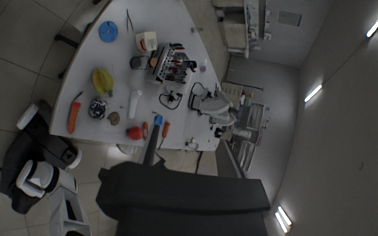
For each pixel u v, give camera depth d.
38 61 0.511
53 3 0.411
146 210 0.053
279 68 4.504
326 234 0.976
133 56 0.555
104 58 0.429
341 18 1.127
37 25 0.395
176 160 3.076
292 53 3.614
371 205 0.493
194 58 1.087
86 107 0.423
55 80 0.685
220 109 1.109
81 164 1.060
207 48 3.056
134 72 0.594
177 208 0.057
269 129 4.372
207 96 1.233
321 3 1.433
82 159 1.066
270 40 3.584
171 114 1.003
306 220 1.641
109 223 1.481
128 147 1.000
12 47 0.302
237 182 0.079
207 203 0.062
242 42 3.654
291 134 4.029
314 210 1.551
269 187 4.012
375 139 0.672
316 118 2.507
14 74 0.376
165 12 0.616
